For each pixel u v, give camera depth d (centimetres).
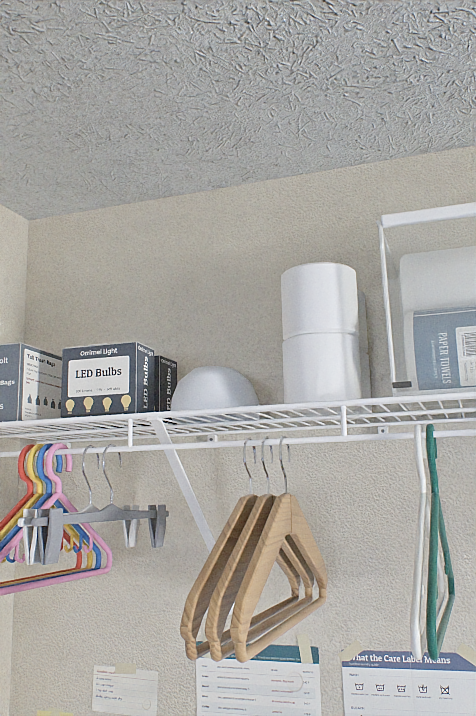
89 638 128.5
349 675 112.8
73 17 87.4
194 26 89.5
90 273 142.7
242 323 130.0
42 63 96.4
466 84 103.6
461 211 91.0
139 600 126.7
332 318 96.8
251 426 125.8
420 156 124.7
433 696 108.3
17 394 111.0
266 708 116.0
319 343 96.1
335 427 119.8
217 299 132.5
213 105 107.7
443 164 123.1
